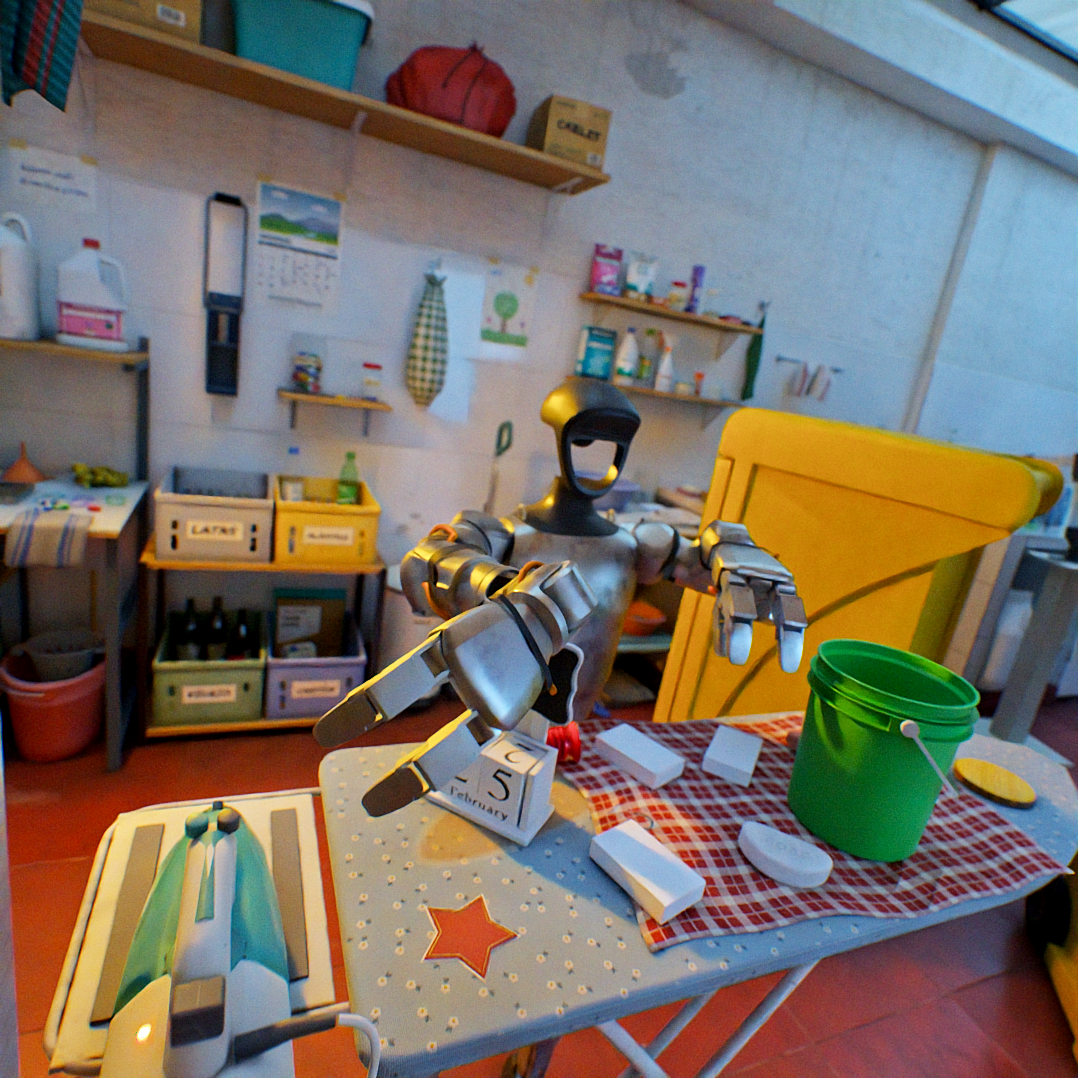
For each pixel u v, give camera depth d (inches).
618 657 127.67
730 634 26.82
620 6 95.06
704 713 73.11
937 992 65.22
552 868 25.80
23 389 81.35
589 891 24.97
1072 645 143.50
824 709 29.65
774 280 118.48
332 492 97.50
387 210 91.22
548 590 20.15
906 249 127.88
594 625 35.58
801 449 63.01
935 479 55.82
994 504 53.21
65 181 77.09
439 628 18.06
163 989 16.25
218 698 83.93
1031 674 116.80
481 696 17.56
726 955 23.15
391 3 84.43
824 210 118.21
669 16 98.09
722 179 108.94
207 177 82.39
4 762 74.75
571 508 35.31
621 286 107.64
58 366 82.02
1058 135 122.51
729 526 32.25
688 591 72.46
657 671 119.14
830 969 65.79
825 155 115.02
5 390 80.70
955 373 138.71
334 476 98.75
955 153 125.66
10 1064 24.59
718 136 106.49
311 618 101.25
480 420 104.89
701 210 109.12
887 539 59.25
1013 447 153.05
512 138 94.68
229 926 15.50
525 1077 48.73
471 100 82.69
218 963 14.65
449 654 17.42
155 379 86.37
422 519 106.02
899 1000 63.59
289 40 73.15
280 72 72.23
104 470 83.30
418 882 24.04
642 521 38.67
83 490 79.33
